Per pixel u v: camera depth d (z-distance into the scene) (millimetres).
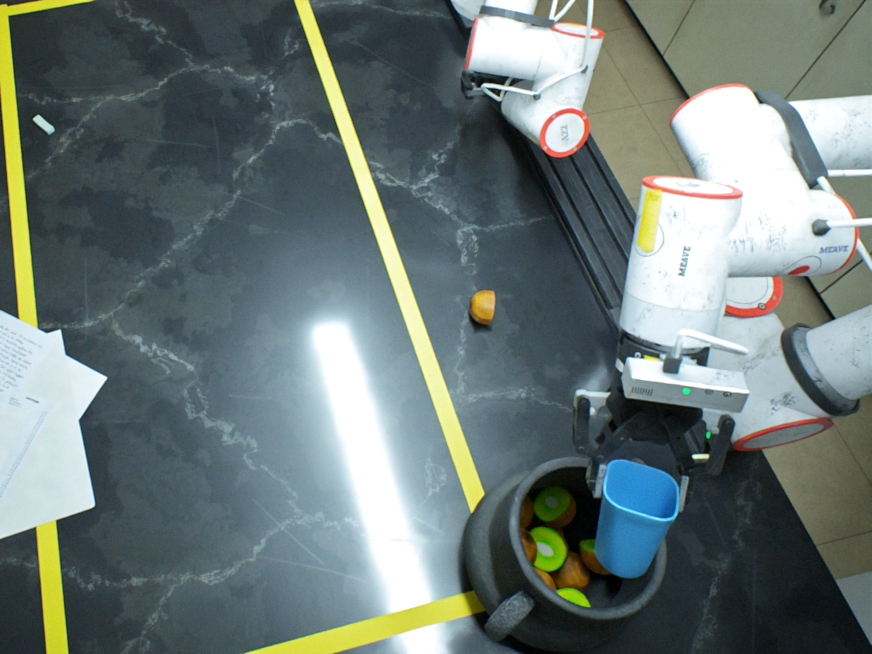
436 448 1200
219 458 1197
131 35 1677
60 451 1206
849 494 1893
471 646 1058
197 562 1119
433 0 1718
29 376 1270
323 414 1231
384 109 1557
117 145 1520
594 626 966
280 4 1719
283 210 1434
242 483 1177
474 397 1241
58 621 1082
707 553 1114
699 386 641
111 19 1704
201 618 1081
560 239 1392
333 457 1195
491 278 1353
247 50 1648
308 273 1364
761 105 769
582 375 1258
